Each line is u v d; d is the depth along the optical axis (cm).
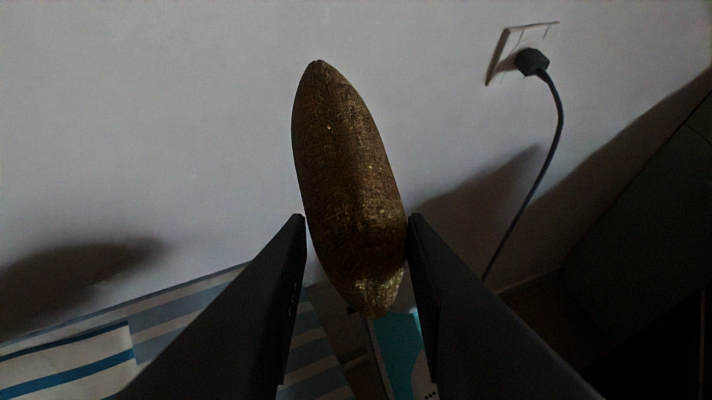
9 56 35.9
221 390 8.3
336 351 123.5
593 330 148.4
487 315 10.7
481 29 55.6
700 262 108.8
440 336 11.3
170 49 41.0
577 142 90.0
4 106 38.6
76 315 64.1
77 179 47.2
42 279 55.9
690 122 103.0
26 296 57.0
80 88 40.2
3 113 39.0
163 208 55.6
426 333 12.9
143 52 40.2
